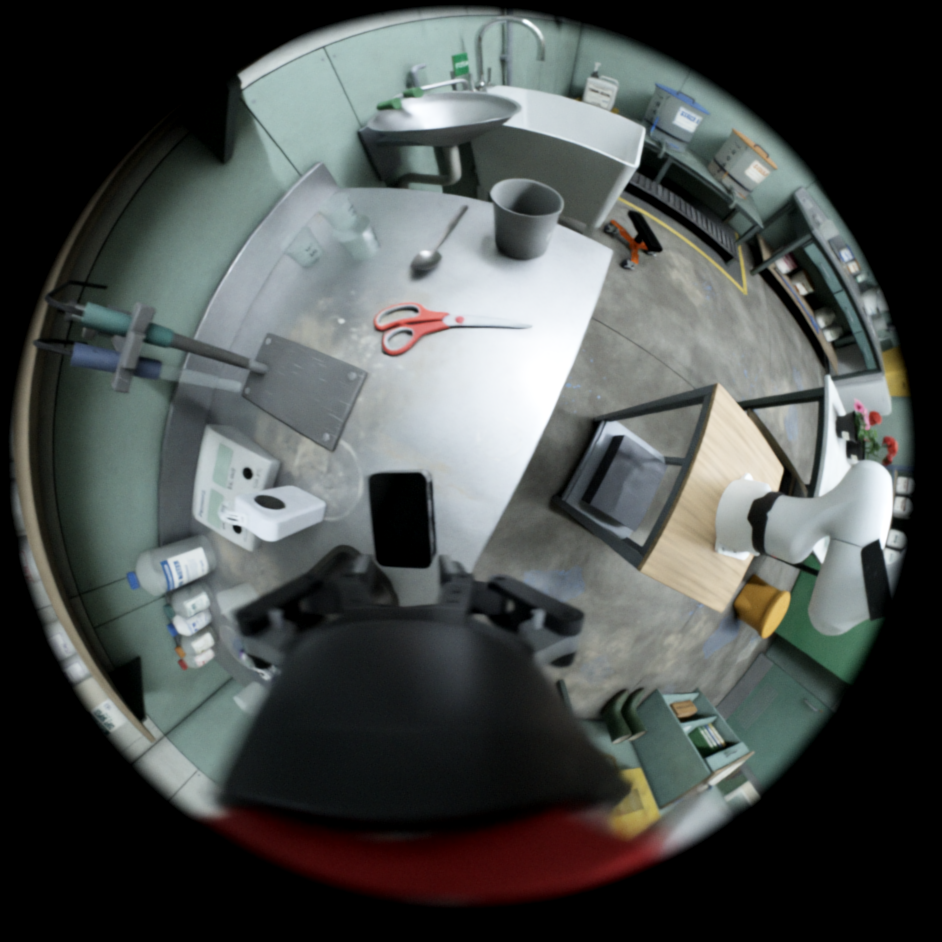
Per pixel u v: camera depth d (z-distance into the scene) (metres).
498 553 1.222
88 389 0.100
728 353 1.067
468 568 0.361
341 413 0.356
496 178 0.574
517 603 0.111
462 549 0.361
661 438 1.140
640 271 1.104
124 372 0.070
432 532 0.354
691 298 1.077
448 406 0.356
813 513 0.147
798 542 0.168
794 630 0.705
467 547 0.360
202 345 0.140
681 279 1.076
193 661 0.407
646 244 0.896
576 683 1.211
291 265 0.370
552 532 1.199
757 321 1.007
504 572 1.223
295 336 0.372
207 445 0.310
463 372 0.353
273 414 0.366
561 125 0.439
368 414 0.365
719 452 0.390
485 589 0.131
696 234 1.020
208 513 0.325
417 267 0.338
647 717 1.009
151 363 0.095
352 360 0.365
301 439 0.375
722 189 0.515
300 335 0.371
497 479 0.354
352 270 0.361
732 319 1.044
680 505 0.402
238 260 0.283
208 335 0.316
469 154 0.625
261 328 0.378
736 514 0.338
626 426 1.155
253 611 0.072
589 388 1.164
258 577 0.395
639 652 1.174
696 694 1.051
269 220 0.280
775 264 0.723
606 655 1.192
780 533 0.213
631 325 1.130
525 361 0.346
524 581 1.217
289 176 0.242
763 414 1.048
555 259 0.336
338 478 0.372
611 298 1.133
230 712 0.462
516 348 0.347
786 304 0.919
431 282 0.352
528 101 0.354
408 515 0.328
